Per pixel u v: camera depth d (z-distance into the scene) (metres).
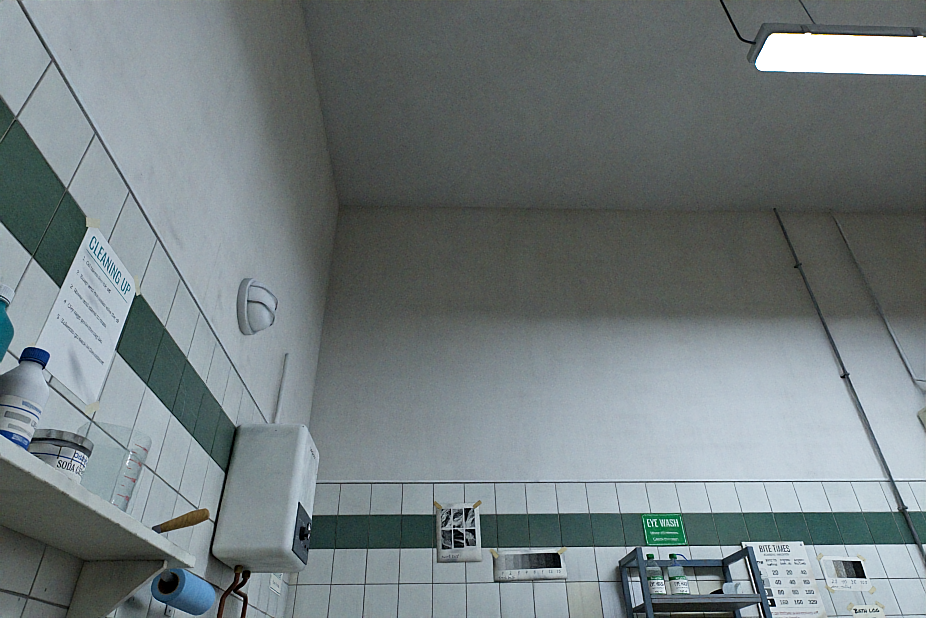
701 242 3.921
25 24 0.935
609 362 3.375
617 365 3.366
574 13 2.903
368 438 3.063
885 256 3.914
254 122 2.130
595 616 2.629
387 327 3.450
